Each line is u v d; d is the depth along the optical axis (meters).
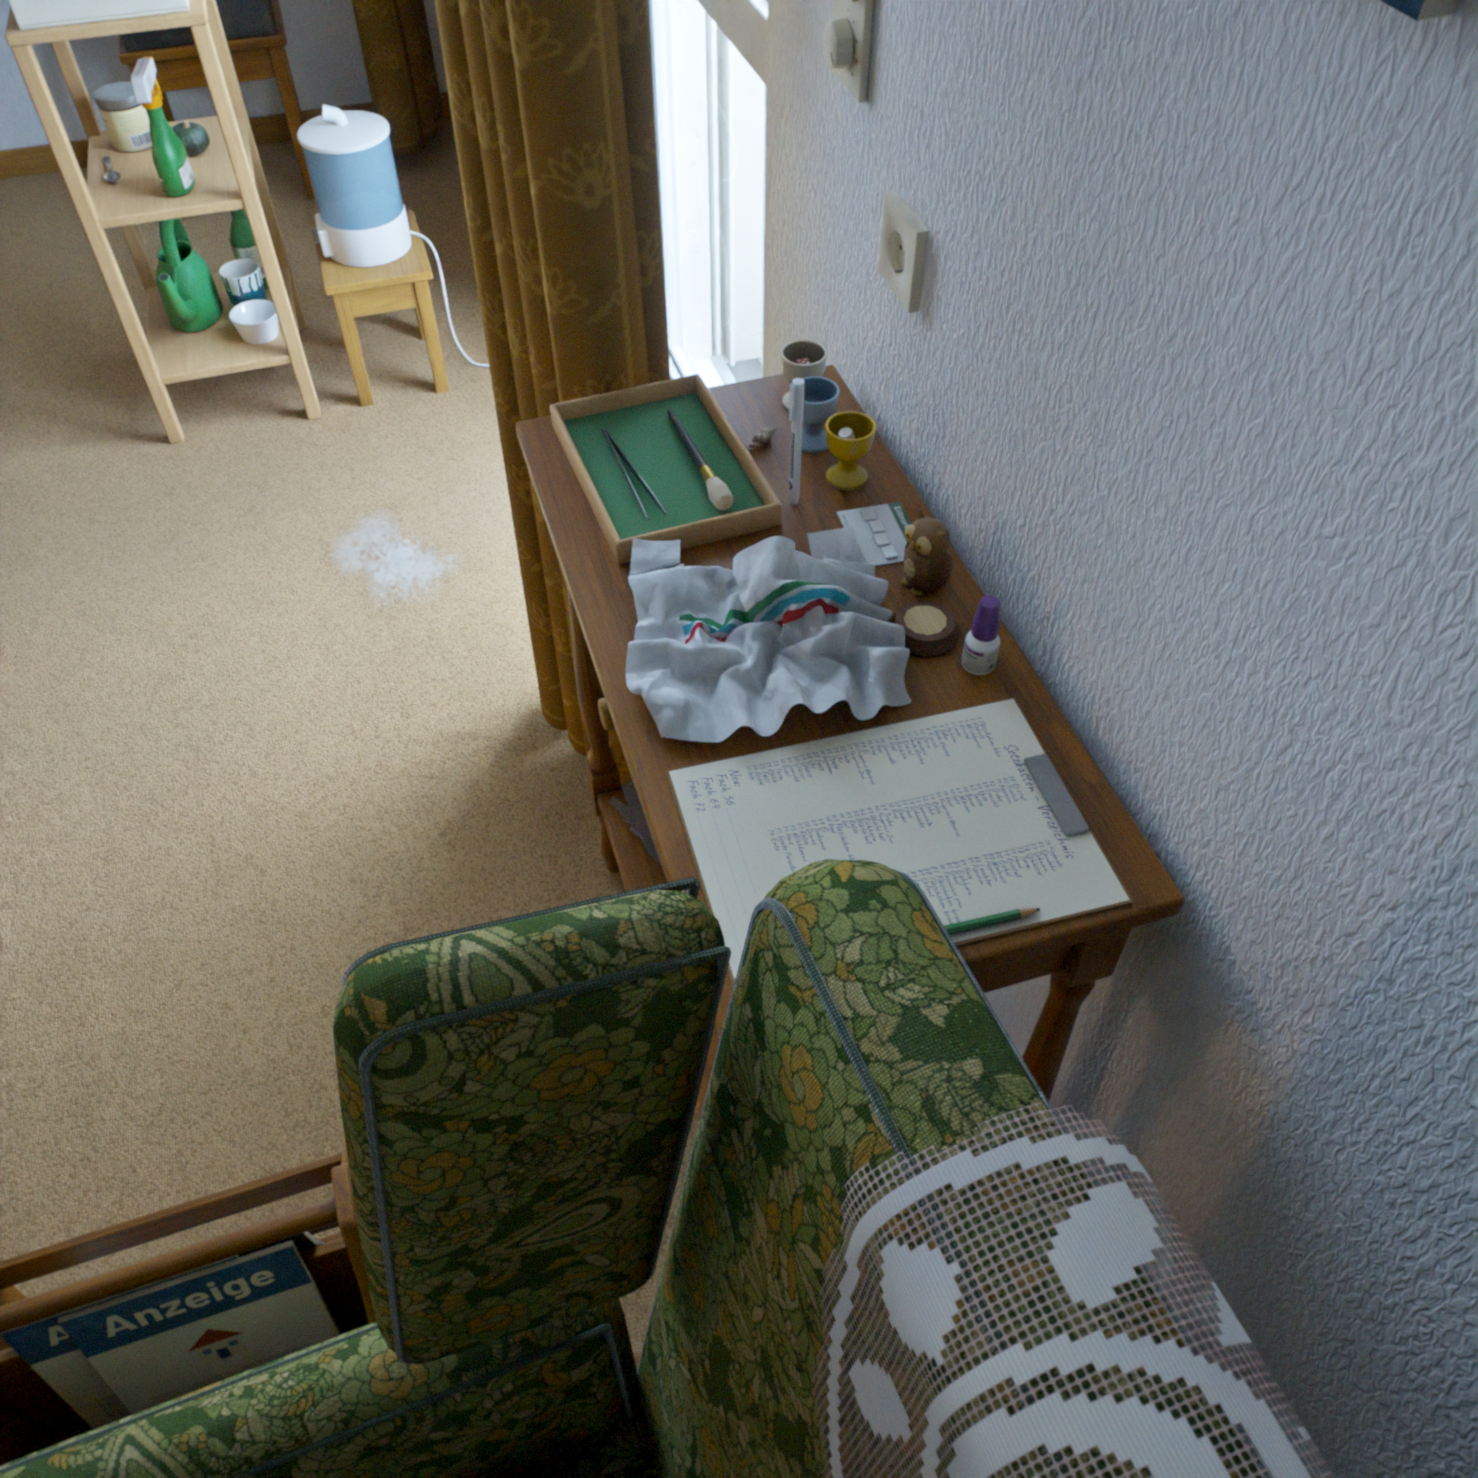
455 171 3.411
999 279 1.032
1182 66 0.753
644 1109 0.685
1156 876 0.950
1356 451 0.688
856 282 1.335
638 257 1.323
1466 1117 0.724
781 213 1.518
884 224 1.203
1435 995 0.726
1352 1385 0.902
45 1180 1.581
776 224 1.545
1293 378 0.722
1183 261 0.795
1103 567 0.976
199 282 2.555
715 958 0.618
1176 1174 1.092
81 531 2.420
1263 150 0.704
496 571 2.333
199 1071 1.677
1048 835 0.972
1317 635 0.753
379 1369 0.891
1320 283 0.685
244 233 2.621
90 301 2.980
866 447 1.226
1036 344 0.998
